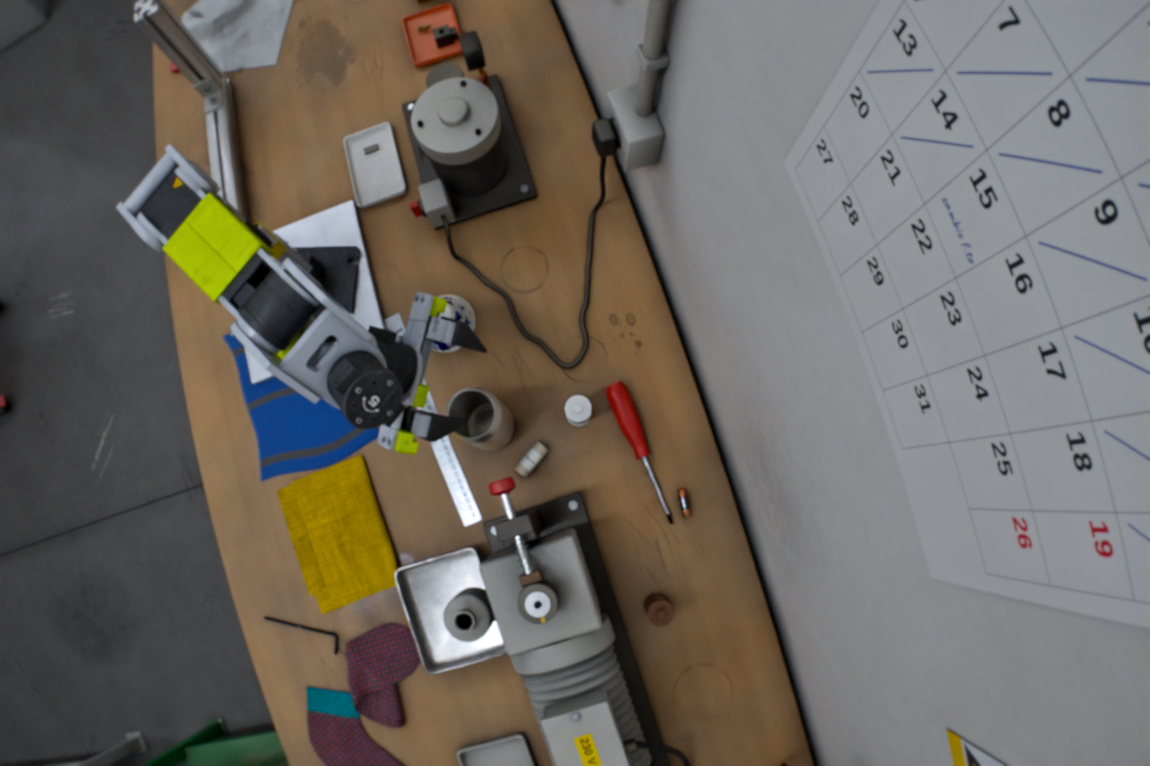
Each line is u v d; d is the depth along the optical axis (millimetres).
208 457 888
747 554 869
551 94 967
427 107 794
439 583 861
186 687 1681
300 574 864
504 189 933
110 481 1771
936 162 266
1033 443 255
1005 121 212
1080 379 215
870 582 500
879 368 389
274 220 940
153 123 1951
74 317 1849
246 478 884
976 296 270
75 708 1659
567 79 971
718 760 827
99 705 1663
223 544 869
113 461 1780
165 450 1786
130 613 1711
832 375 469
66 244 1888
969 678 361
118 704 1666
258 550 869
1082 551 233
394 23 991
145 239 500
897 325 352
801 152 397
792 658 840
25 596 1710
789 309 513
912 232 306
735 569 866
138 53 2001
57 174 1931
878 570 478
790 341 533
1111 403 200
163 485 1770
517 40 983
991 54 204
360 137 955
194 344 912
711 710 838
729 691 841
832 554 577
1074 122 178
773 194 468
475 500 880
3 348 1835
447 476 884
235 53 984
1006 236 236
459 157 799
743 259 583
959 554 345
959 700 380
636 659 849
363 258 916
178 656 1695
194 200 513
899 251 325
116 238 1888
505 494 708
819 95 350
